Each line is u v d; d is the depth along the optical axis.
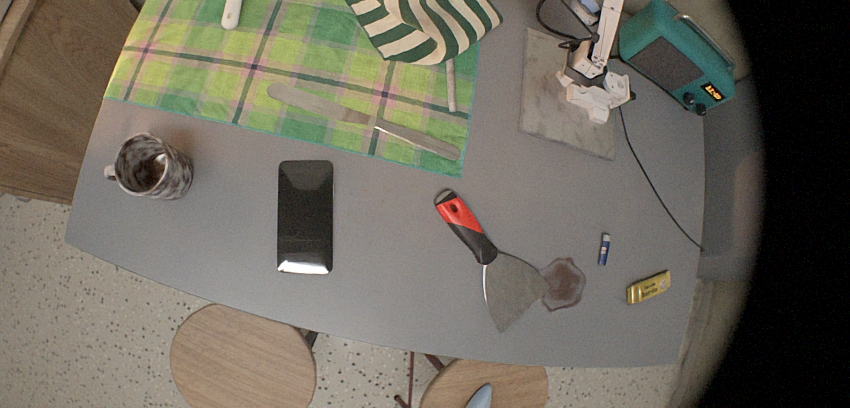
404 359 1.160
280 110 0.540
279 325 0.750
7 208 1.257
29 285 1.201
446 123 0.534
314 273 0.497
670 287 0.482
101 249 0.510
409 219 0.514
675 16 0.395
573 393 1.109
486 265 0.490
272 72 0.550
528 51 0.539
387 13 0.558
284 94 0.535
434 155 0.527
